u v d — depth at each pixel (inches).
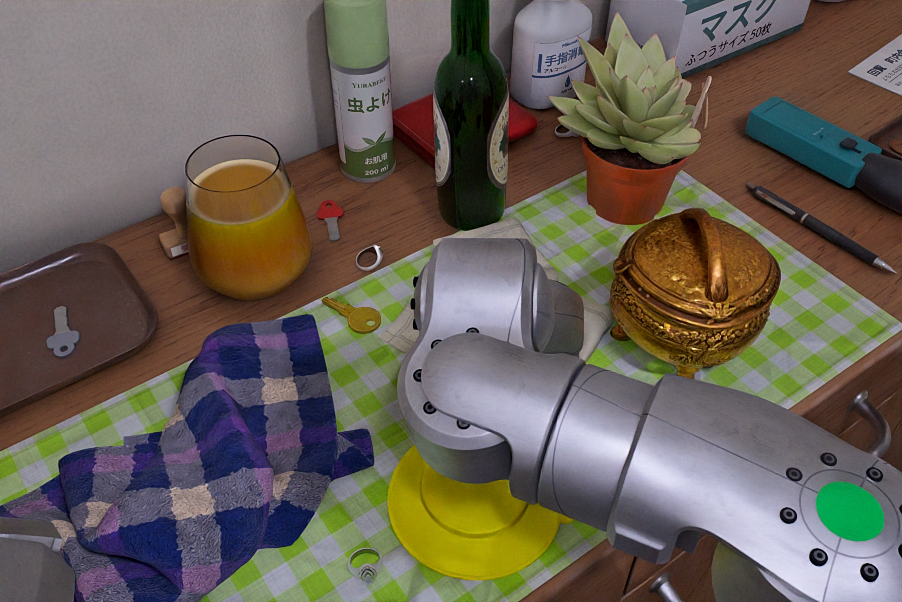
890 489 11.55
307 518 21.19
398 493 21.79
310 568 20.65
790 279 27.28
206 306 26.42
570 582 20.61
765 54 36.24
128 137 27.26
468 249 14.43
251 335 25.10
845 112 33.44
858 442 32.20
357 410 23.77
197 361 23.93
